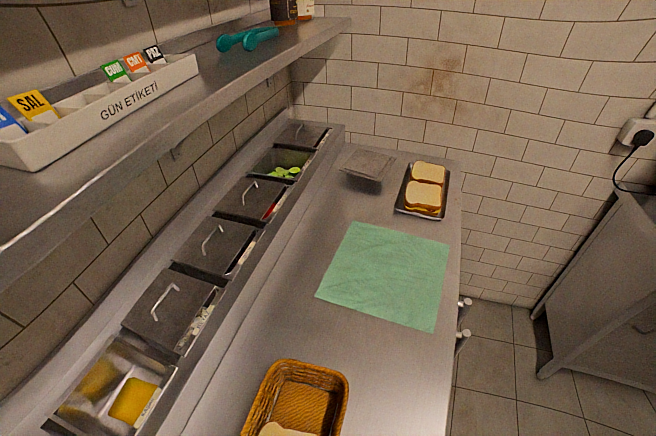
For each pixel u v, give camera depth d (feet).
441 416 1.645
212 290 2.074
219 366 1.933
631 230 3.056
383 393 1.778
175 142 1.158
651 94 2.707
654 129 2.765
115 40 1.591
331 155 3.558
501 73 3.092
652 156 3.033
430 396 1.740
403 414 1.674
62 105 1.099
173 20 1.951
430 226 2.842
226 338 1.996
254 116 3.355
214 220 2.599
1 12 1.138
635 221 2.972
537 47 2.792
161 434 1.440
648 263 2.766
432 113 3.695
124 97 1.163
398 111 3.834
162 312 1.937
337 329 2.126
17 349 1.406
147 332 1.824
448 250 2.611
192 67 1.501
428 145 3.995
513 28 2.765
